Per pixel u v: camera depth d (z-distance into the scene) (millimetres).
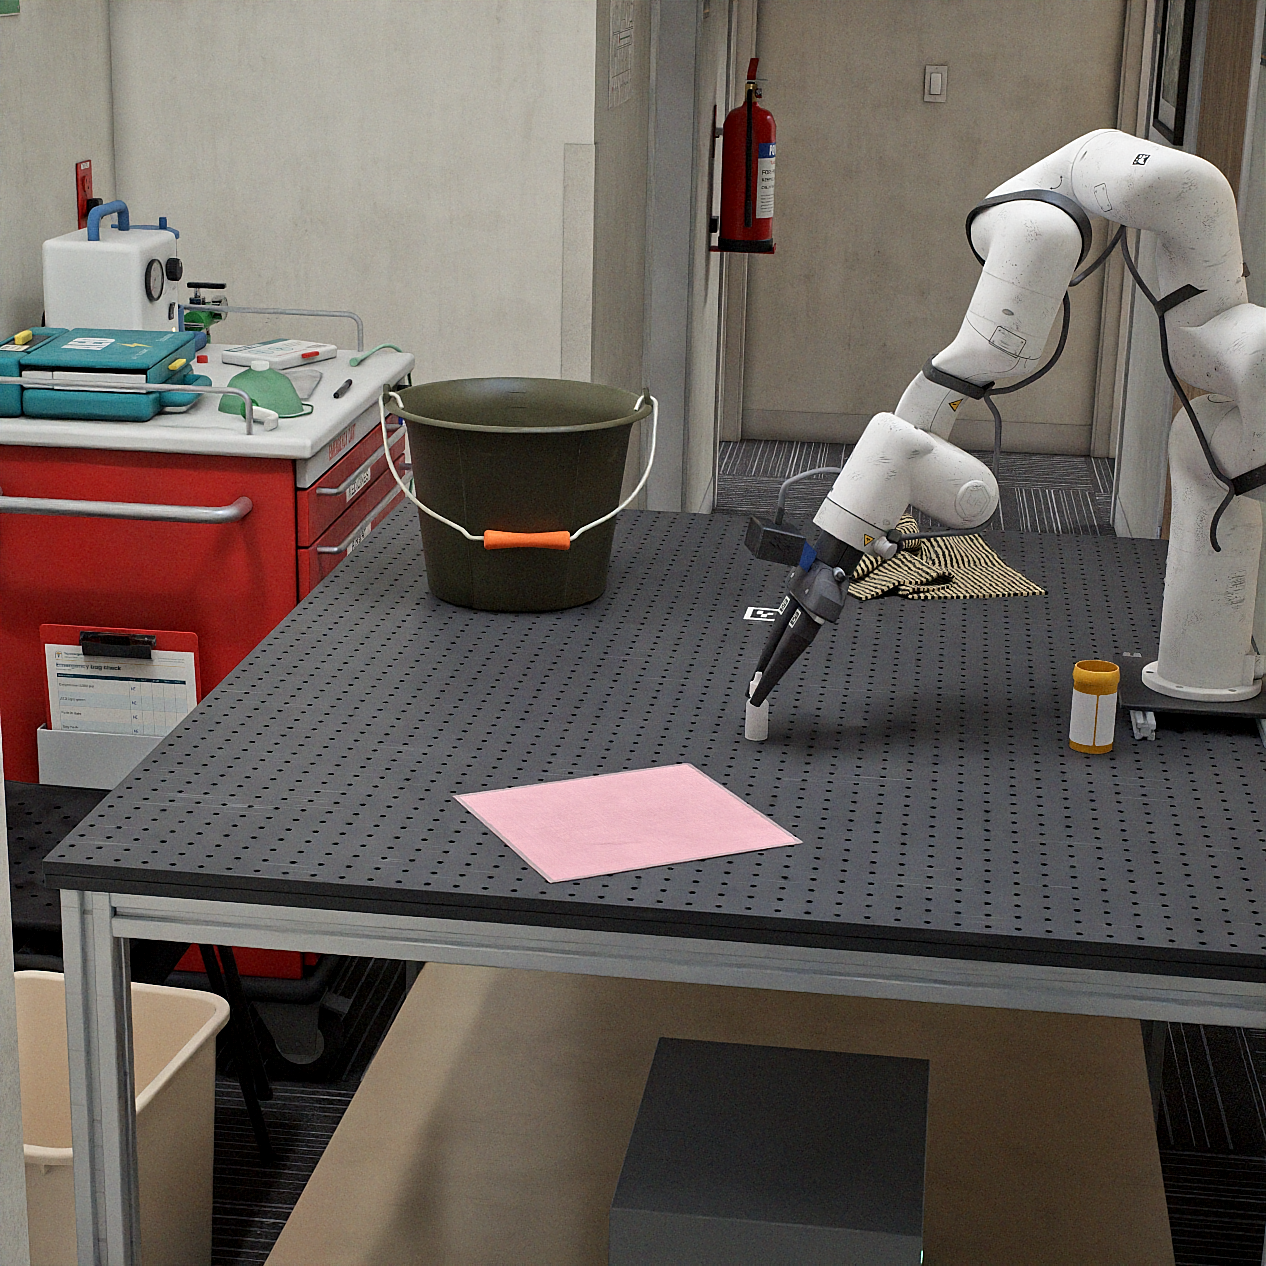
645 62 4844
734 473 7691
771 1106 2623
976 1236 2809
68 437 3341
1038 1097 3146
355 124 4177
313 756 2382
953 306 8003
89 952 2150
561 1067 3193
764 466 7800
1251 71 4660
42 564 3415
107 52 4173
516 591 2871
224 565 3384
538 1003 3378
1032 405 8066
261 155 4212
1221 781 2379
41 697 3474
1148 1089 3175
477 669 2668
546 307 4230
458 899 2063
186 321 4049
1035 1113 3103
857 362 8093
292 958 3546
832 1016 3362
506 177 4173
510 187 4177
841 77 7835
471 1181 2901
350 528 3626
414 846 2160
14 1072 1570
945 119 7834
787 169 7938
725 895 2070
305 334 4294
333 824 2207
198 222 4258
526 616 2874
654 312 6076
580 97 4120
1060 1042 3302
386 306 4262
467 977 3455
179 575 3396
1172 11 6229
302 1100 3581
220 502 3358
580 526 2867
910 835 2217
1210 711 2510
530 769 2361
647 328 5082
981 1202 2884
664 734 2472
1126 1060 3255
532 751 2412
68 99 3995
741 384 8105
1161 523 5909
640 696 2591
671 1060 2723
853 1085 2675
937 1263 2750
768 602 2959
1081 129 7794
